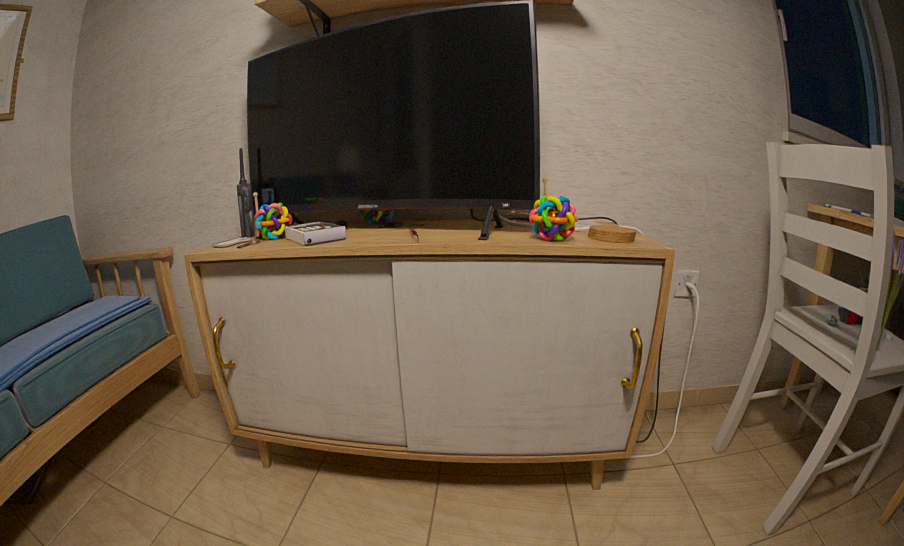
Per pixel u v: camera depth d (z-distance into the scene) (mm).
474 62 626
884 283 335
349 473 917
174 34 838
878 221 324
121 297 1009
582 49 804
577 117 869
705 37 730
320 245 663
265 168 837
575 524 730
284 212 769
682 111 822
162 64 876
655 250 596
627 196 921
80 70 868
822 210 748
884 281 334
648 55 782
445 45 628
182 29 832
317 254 655
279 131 793
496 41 600
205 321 744
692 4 698
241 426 846
